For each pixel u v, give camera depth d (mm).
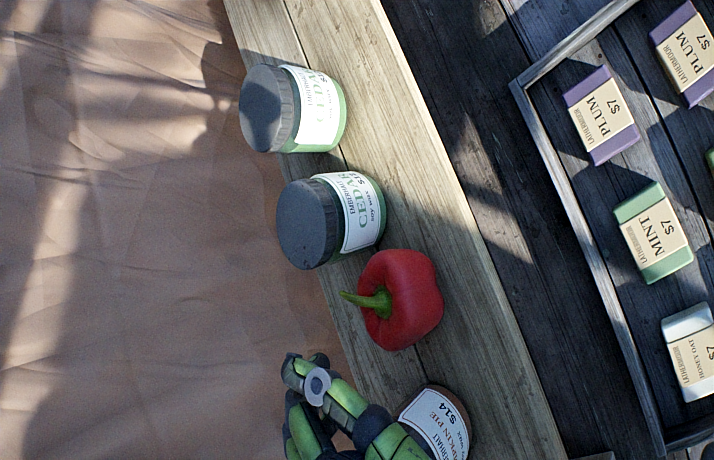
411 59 583
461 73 534
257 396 483
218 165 576
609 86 385
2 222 349
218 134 601
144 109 514
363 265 440
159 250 473
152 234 470
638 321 413
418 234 386
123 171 464
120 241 439
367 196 377
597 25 383
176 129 548
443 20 541
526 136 486
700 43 319
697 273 367
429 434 322
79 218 408
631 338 412
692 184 362
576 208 425
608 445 455
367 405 186
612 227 423
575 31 398
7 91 388
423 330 335
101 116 470
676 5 347
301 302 599
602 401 457
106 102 475
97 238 421
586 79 401
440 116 563
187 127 562
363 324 451
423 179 375
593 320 456
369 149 414
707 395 365
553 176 435
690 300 374
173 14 610
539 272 496
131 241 449
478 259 347
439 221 369
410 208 389
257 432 475
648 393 389
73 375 355
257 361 495
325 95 393
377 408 183
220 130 604
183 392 421
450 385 382
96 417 358
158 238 476
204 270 491
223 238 547
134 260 446
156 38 575
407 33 582
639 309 412
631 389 432
